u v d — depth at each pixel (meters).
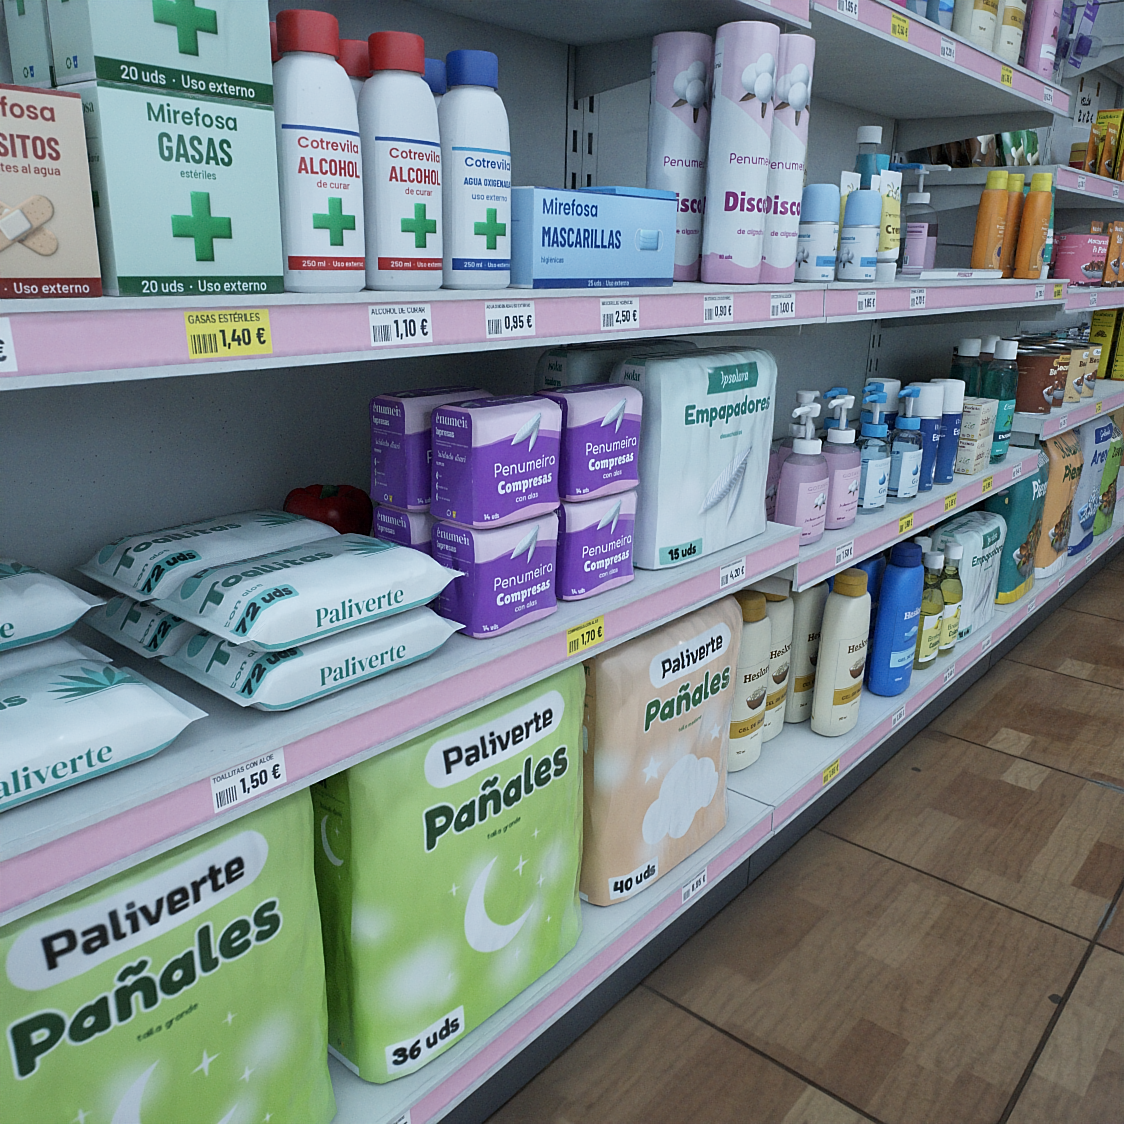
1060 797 1.605
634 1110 1.000
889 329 2.128
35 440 0.831
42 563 0.857
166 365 0.531
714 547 1.060
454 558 0.811
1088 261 2.005
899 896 1.345
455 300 0.684
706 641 1.107
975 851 1.452
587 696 1.027
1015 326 2.790
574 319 0.782
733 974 1.192
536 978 0.971
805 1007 1.142
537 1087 1.024
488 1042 0.901
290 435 1.023
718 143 0.971
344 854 0.799
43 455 0.839
